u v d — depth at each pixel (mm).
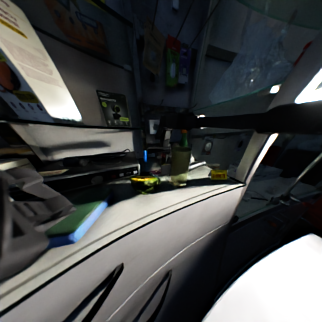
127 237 182
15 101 294
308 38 685
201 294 512
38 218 99
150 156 606
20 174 126
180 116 214
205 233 340
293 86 240
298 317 210
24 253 74
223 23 464
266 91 276
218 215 333
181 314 450
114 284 193
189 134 580
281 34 603
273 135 271
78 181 271
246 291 216
